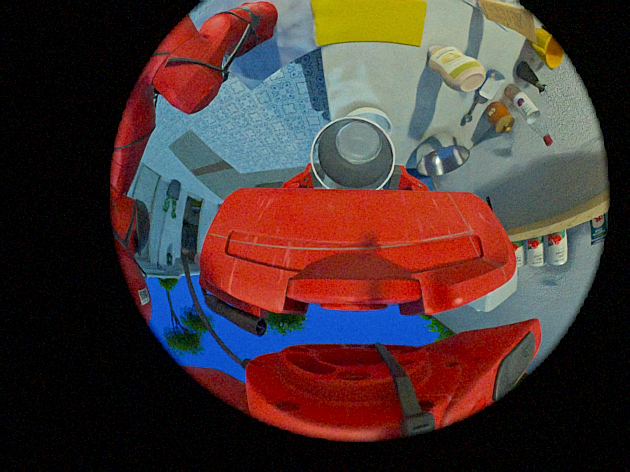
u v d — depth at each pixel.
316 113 1.207
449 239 0.064
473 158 0.641
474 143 0.591
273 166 1.986
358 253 0.060
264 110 1.034
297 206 0.076
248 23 0.087
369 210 0.076
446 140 0.463
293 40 0.244
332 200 0.080
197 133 0.919
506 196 0.431
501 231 0.057
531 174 0.285
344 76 0.314
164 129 0.509
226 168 1.774
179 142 0.857
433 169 0.682
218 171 1.807
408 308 0.060
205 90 0.091
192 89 0.068
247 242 0.058
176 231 1.611
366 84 0.345
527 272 0.248
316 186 0.128
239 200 0.076
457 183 0.813
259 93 0.847
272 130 1.306
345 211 0.075
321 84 0.918
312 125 1.350
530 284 0.209
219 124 0.974
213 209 3.324
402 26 0.167
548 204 0.204
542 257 0.152
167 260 1.029
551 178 0.187
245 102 0.876
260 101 0.927
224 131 1.092
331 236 0.064
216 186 2.327
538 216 0.250
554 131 0.134
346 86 0.348
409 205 0.079
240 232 0.061
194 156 1.244
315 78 0.855
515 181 0.375
